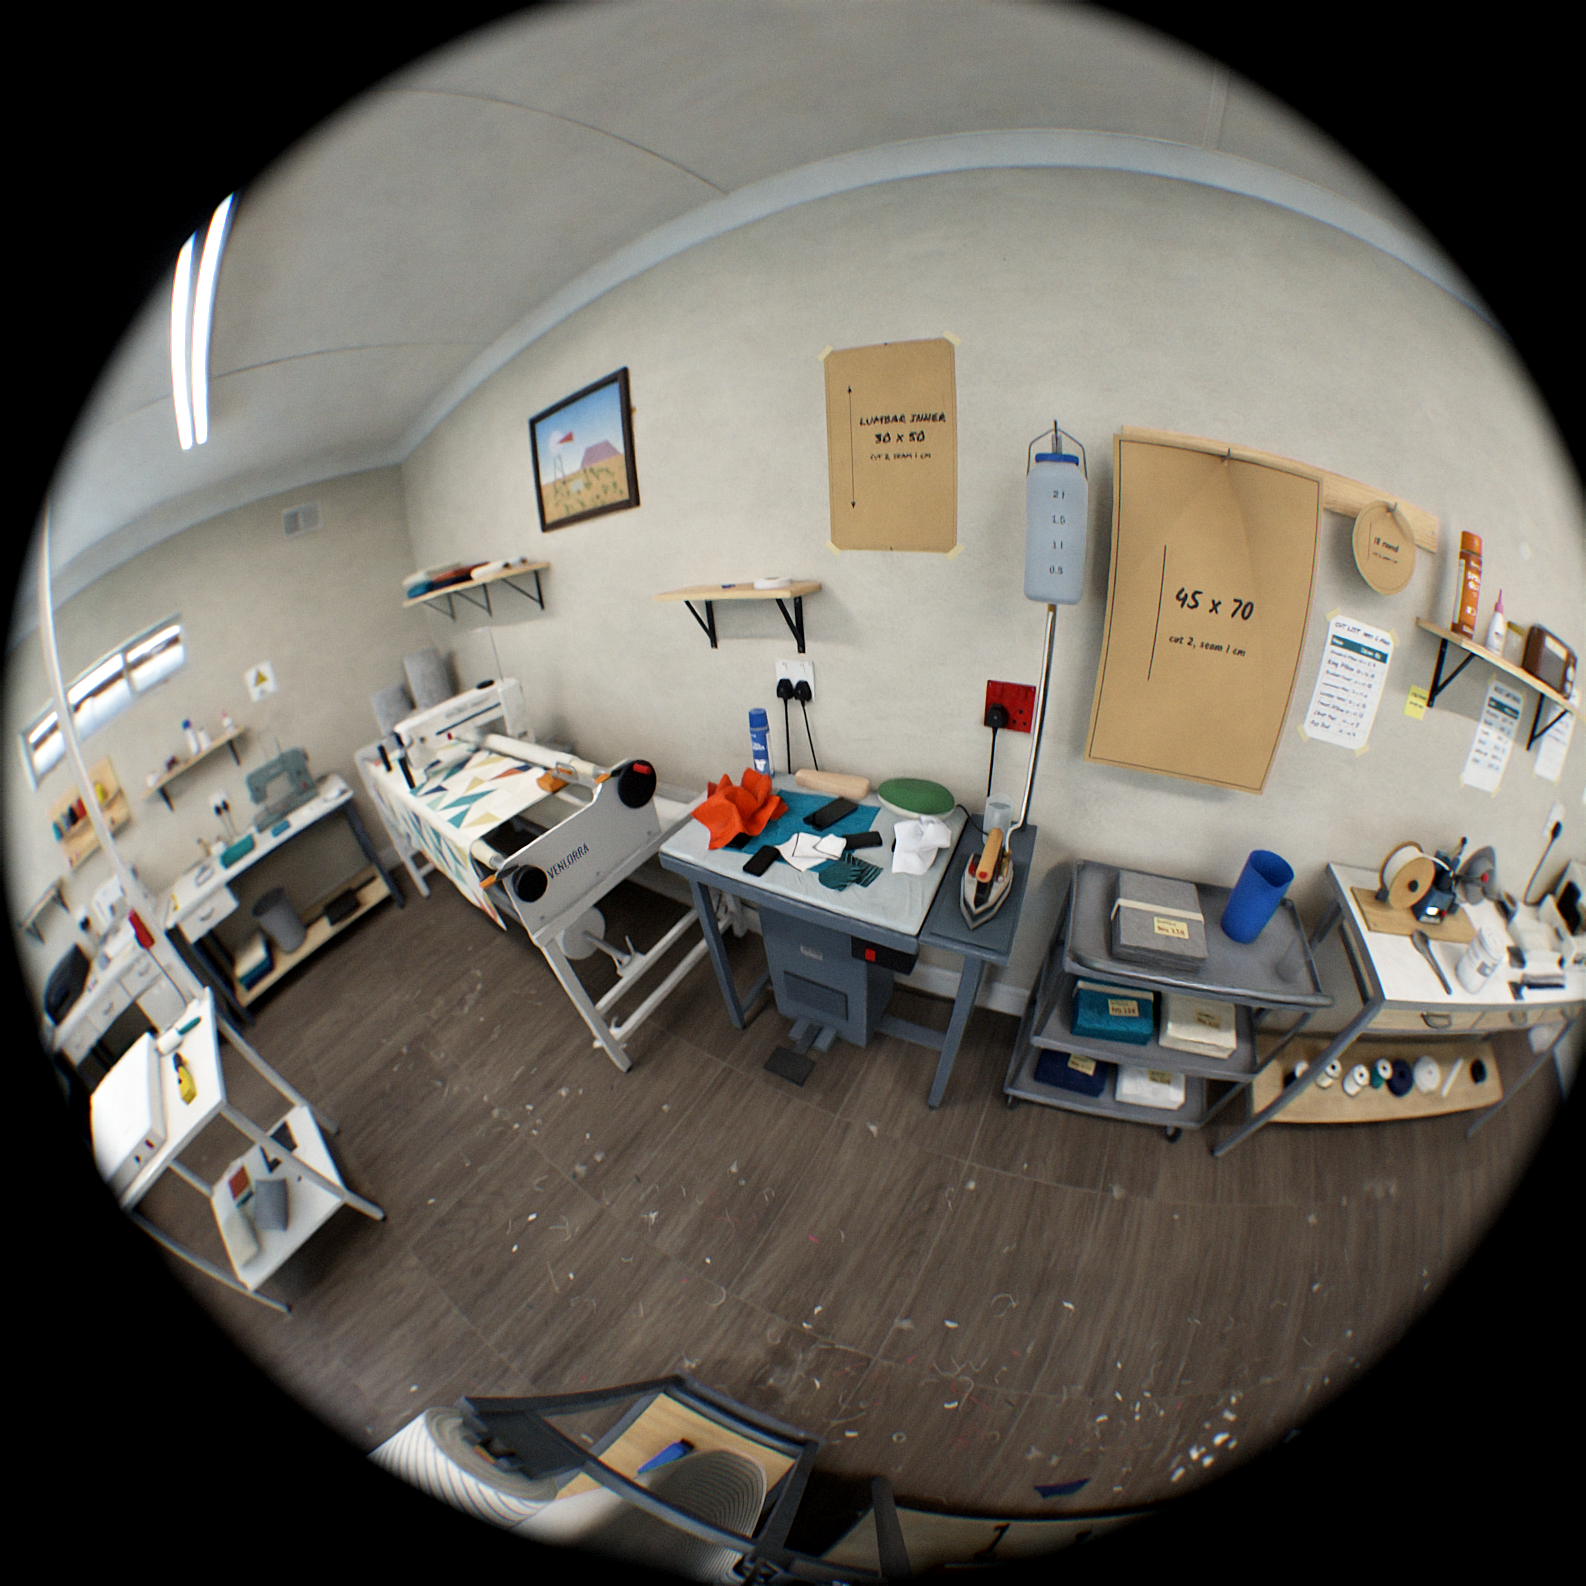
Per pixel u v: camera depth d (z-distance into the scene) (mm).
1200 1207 756
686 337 1002
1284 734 796
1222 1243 615
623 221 687
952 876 1024
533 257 725
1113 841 1138
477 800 1336
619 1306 711
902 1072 1424
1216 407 582
